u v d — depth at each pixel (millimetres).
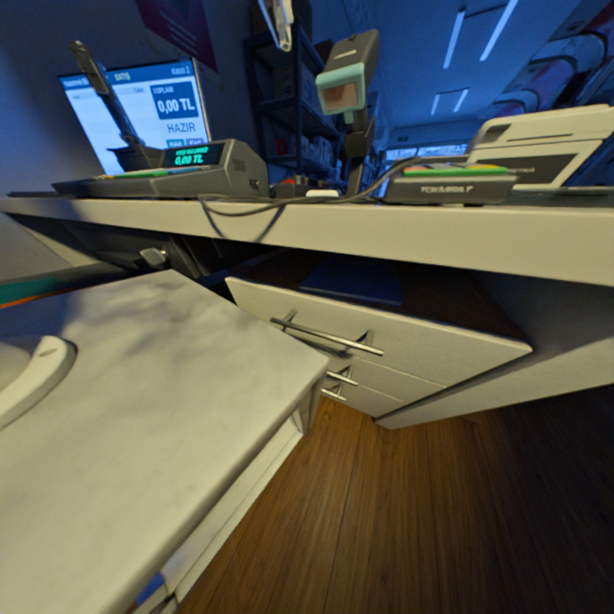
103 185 253
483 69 2800
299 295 244
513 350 165
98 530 59
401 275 308
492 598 299
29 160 630
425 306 219
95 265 666
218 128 1135
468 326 187
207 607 290
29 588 50
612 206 141
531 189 154
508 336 176
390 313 207
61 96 639
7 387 95
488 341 170
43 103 615
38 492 67
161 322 158
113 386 104
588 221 75
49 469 72
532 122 195
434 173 116
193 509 64
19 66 560
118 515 62
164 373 112
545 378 163
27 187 645
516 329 181
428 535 355
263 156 1476
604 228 74
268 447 382
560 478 430
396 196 128
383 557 333
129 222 233
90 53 364
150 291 210
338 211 114
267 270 323
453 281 288
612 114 173
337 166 2149
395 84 3186
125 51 723
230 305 184
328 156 1857
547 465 451
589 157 1418
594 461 459
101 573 52
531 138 206
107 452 77
